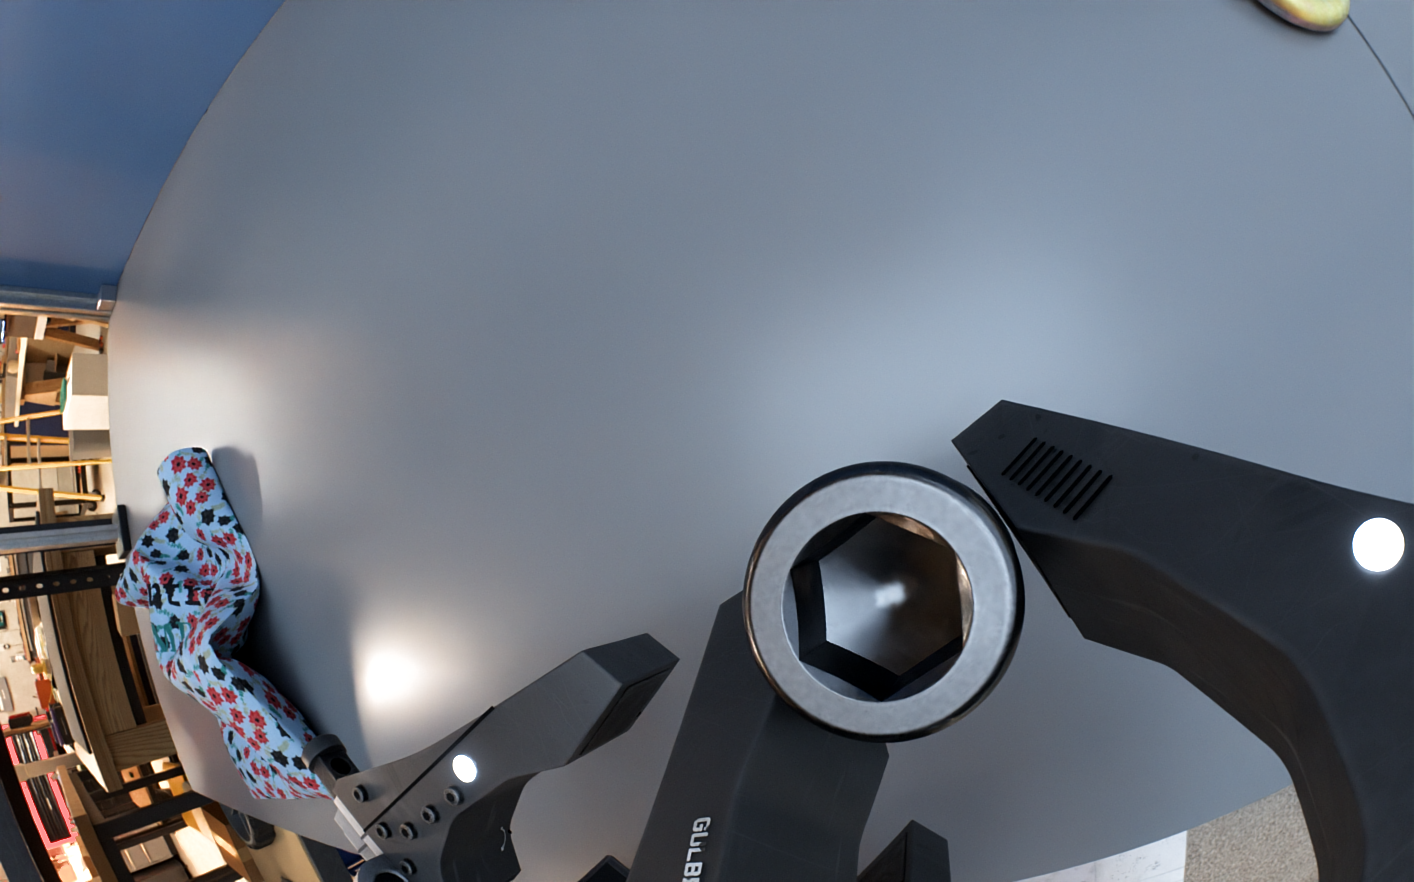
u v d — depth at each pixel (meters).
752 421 0.181
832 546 0.065
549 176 0.212
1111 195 0.133
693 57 0.186
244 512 0.328
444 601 0.239
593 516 0.205
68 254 0.449
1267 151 0.107
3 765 0.406
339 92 0.285
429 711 0.249
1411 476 0.087
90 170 0.374
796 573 0.062
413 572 0.248
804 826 0.060
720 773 0.060
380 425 0.255
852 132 0.165
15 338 2.076
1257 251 0.113
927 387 0.159
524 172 0.218
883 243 0.163
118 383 0.526
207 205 0.380
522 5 0.221
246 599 0.297
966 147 0.150
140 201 0.464
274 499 0.306
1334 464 0.103
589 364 0.205
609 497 0.202
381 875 0.094
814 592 0.066
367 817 0.103
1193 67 0.114
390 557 0.255
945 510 0.053
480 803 0.101
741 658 0.072
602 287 0.202
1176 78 0.118
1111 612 0.052
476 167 0.229
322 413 0.278
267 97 0.338
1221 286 0.120
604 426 0.203
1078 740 0.138
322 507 0.280
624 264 0.199
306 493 0.288
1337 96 0.088
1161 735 0.127
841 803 0.065
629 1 0.197
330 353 0.275
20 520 2.528
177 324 0.401
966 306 0.154
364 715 0.275
